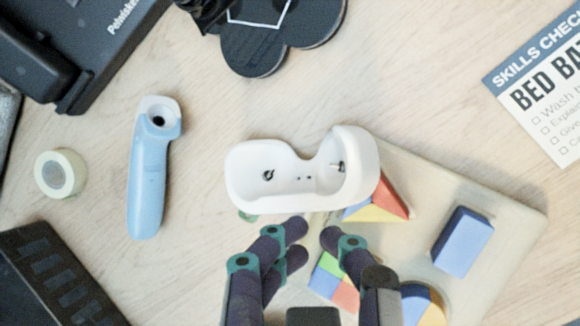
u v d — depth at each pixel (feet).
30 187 1.338
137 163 1.065
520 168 0.919
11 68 0.995
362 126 0.999
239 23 0.943
